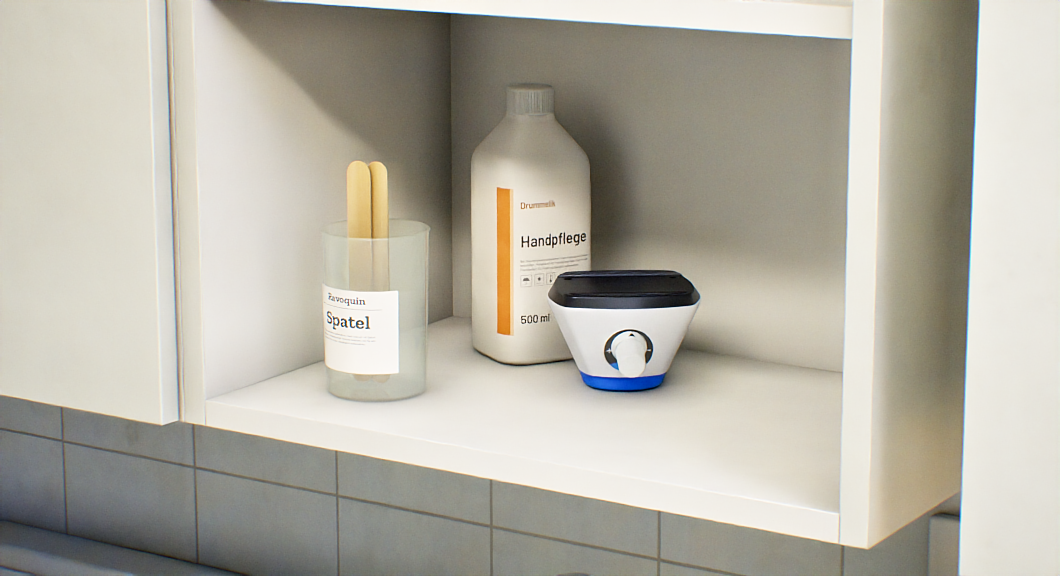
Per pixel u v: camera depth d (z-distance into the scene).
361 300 1.603
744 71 1.696
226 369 1.643
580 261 1.716
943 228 1.418
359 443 1.562
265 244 1.663
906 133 1.358
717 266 1.735
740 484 1.438
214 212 1.614
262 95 1.643
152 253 1.602
